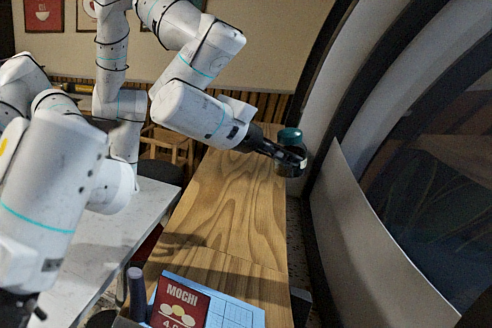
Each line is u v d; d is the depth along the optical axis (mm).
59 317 769
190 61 670
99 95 1139
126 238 1031
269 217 1033
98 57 1060
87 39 2912
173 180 1812
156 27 774
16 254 296
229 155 1488
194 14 700
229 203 1114
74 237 1041
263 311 713
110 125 2515
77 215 344
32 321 761
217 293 756
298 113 1843
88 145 324
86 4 2774
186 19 698
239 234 957
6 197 342
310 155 1858
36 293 361
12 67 722
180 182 1830
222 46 635
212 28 634
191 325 627
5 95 691
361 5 1594
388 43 1561
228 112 664
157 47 2593
